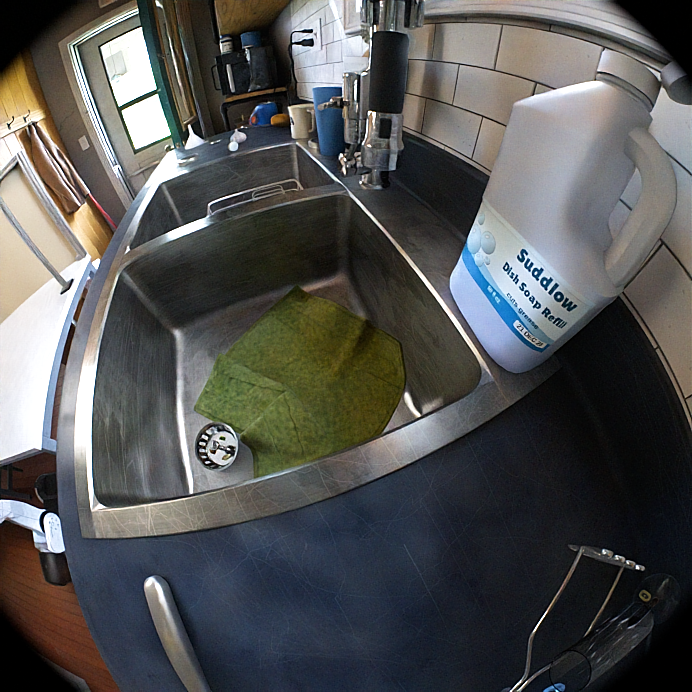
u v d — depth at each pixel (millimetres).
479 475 164
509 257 154
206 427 352
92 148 899
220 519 145
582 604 77
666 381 93
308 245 446
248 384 404
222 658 78
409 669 79
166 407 353
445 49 167
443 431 181
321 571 131
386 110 145
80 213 1068
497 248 163
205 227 333
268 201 362
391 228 315
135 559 116
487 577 119
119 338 273
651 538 73
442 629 99
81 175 994
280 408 349
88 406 182
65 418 172
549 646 61
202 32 634
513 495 152
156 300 391
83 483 139
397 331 383
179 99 1058
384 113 148
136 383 289
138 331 330
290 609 113
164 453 298
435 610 109
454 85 200
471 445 177
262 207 352
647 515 89
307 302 498
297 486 162
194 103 1075
